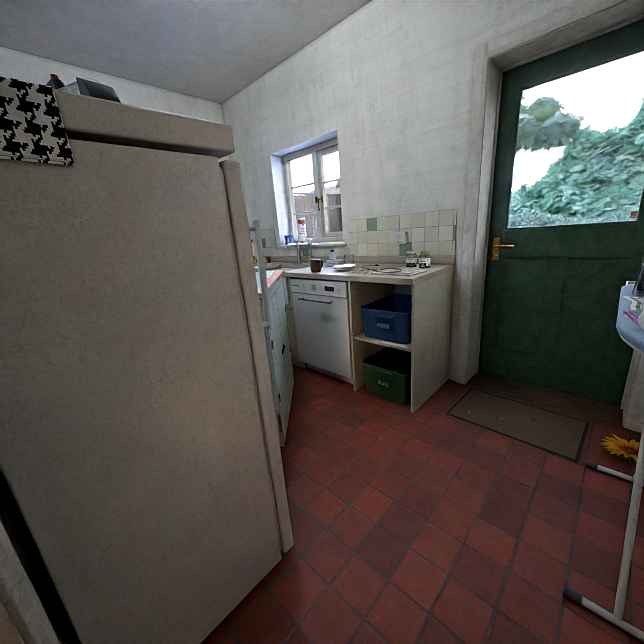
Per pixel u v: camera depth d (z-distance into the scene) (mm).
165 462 770
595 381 1964
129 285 655
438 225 2143
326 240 3107
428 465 1576
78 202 576
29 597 496
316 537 1257
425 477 1504
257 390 962
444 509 1332
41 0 1863
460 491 1413
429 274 1879
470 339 2235
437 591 1044
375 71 2171
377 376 2188
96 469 662
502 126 1944
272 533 1091
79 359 612
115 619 740
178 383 764
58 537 632
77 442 630
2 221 511
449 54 1846
